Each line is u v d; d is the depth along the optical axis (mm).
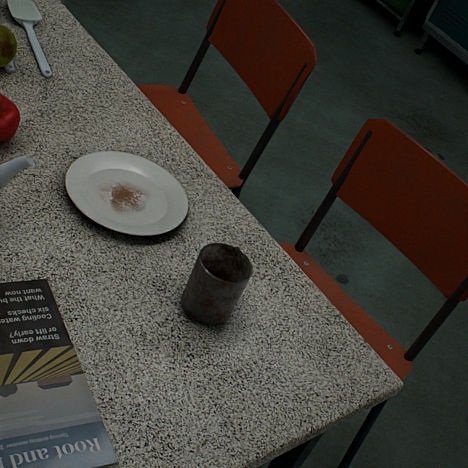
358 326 1782
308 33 3828
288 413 1154
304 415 1161
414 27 4303
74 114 1492
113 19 3321
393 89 3702
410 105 3644
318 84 3501
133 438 1041
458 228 1634
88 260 1239
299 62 1866
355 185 1770
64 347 1101
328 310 1337
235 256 1226
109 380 1093
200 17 3584
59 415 1023
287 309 1307
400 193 1708
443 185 1645
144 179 1411
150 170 1424
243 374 1178
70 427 1016
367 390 1237
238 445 1086
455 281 1652
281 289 1336
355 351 1289
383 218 1744
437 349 2523
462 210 1625
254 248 1388
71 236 1264
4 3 1685
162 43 3312
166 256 1302
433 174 1655
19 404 1015
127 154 1426
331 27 3961
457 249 1641
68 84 1553
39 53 1583
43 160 1371
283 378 1198
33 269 1190
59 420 1018
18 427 992
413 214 1697
